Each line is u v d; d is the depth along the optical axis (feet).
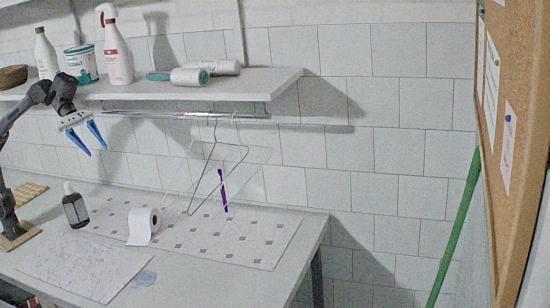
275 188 4.823
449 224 4.185
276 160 4.668
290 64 4.161
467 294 3.055
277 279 3.755
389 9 3.612
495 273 1.460
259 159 4.747
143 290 3.758
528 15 1.129
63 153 6.069
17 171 6.702
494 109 1.966
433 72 3.669
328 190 4.571
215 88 3.687
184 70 3.784
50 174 6.425
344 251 4.816
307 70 4.120
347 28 3.809
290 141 4.507
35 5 4.357
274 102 4.394
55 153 6.152
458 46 3.494
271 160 4.692
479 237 2.710
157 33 4.611
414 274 4.585
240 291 3.654
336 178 4.475
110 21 4.053
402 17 3.597
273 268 3.891
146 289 3.769
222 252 4.196
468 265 3.318
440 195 4.102
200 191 5.275
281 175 4.721
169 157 5.247
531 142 1.028
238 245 4.281
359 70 3.925
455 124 3.772
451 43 3.508
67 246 4.489
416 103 3.840
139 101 5.077
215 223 4.703
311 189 4.647
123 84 4.239
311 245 4.169
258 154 4.725
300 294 5.354
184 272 3.966
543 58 0.937
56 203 5.502
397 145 4.074
